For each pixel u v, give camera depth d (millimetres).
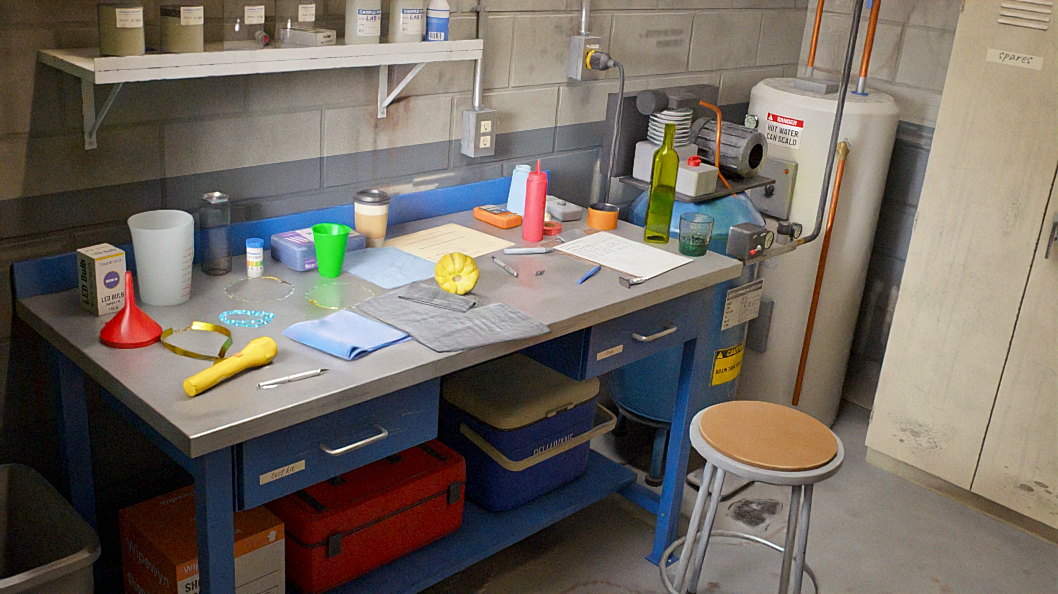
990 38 2972
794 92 3365
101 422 2261
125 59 1795
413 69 2432
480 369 2814
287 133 2376
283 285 2216
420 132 2662
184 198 2239
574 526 3067
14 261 2014
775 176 3399
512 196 2800
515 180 2785
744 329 3229
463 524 2665
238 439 1659
